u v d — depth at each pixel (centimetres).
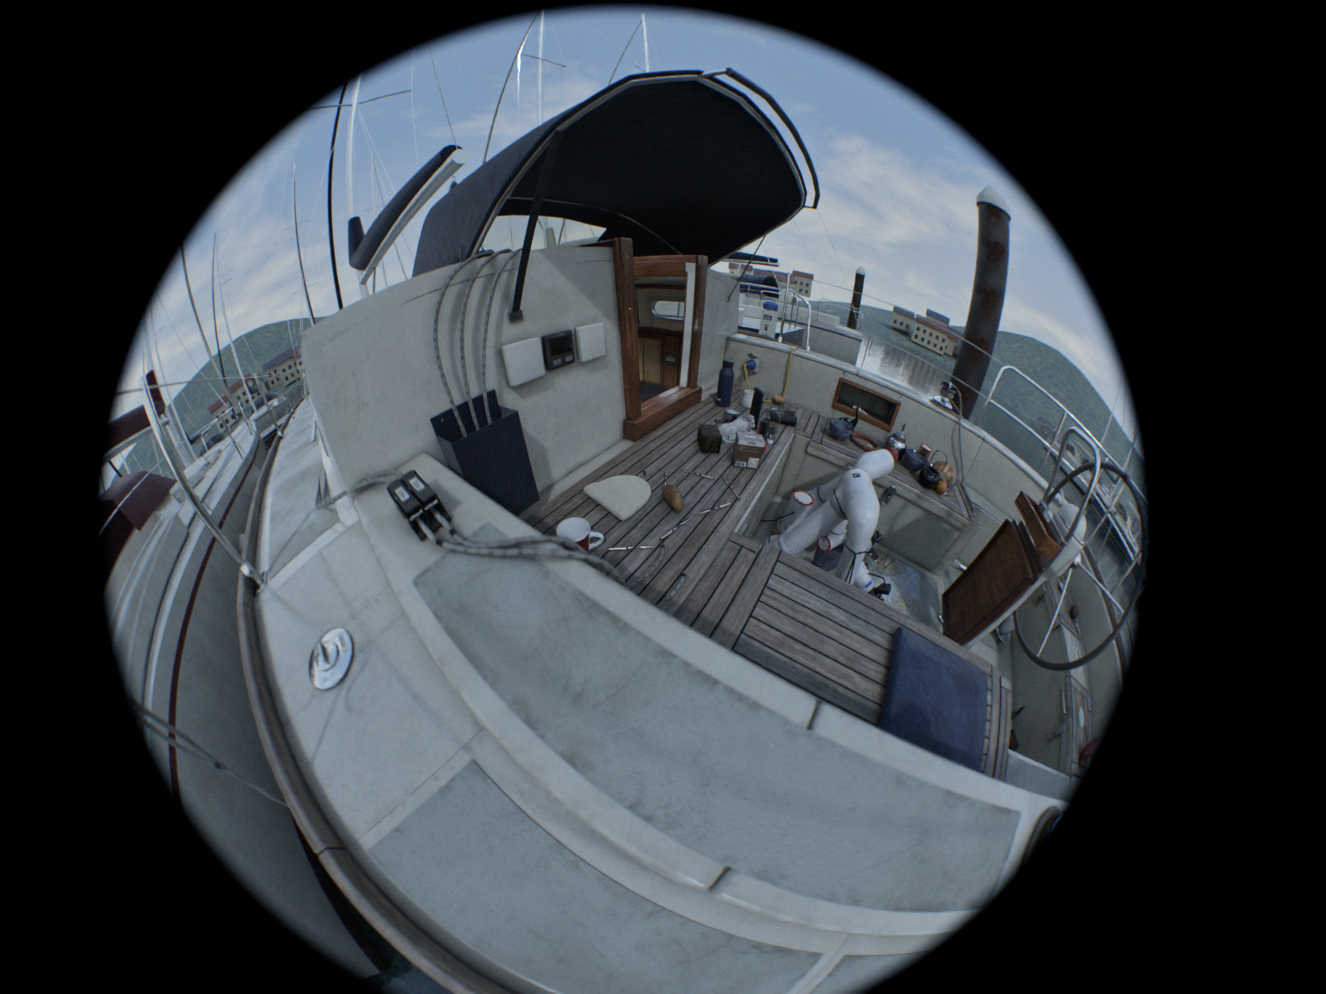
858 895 7.1
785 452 128.3
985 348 99.6
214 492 109.6
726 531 88.3
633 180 80.0
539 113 232.5
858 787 16.0
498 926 11.3
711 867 13.7
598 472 112.5
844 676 53.2
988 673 39.7
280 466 93.3
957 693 37.3
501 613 32.7
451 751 27.5
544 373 80.4
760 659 59.4
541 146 27.6
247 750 40.2
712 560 80.7
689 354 145.8
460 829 20.4
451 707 31.6
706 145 44.2
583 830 22.5
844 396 159.3
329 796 17.5
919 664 46.4
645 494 98.8
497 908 13.3
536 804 24.3
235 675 60.0
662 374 241.2
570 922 13.3
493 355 67.7
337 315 32.4
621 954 9.8
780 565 78.0
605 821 17.6
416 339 49.6
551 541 41.0
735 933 10.9
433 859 16.4
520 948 9.2
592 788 19.8
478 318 58.7
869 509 68.6
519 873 17.6
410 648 36.7
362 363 42.4
